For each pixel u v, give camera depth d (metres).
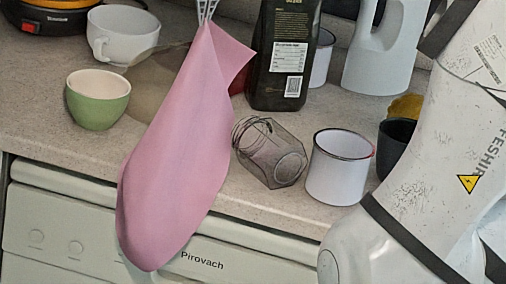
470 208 1.081
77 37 2.095
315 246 1.761
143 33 2.073
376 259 1.089
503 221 1.151
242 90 2.020
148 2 2.275
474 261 1.118
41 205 1.831
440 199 1.084
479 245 1.125
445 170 1.081
